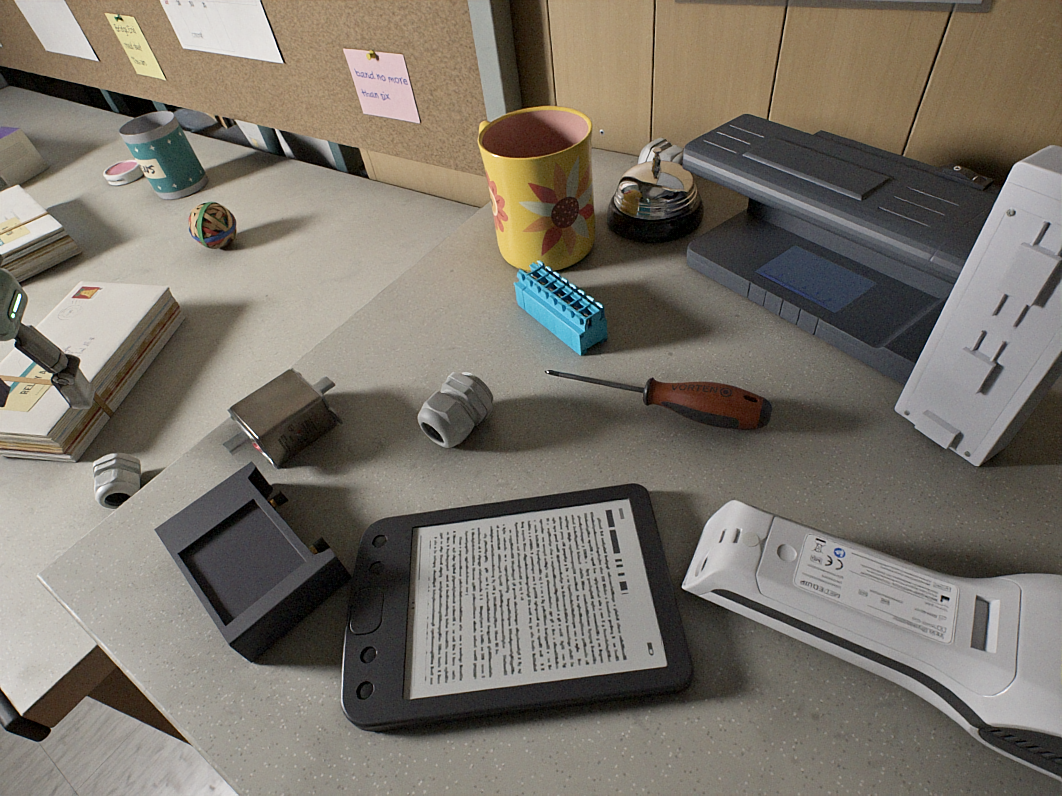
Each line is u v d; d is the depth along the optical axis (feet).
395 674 0.946
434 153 2.477
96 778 3.932
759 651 0.933
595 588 1.005
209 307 2.387
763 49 1.624
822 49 1.547
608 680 0.902
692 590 0.943
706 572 0.894
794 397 1.258
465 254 1.761
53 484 1.853
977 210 1.071
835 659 0.912
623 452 1.218
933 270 1.048
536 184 1.447
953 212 1.076
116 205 3.106
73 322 2.124
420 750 0.899
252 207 2.907
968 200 1.093
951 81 1.442
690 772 0.839
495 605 1.007
